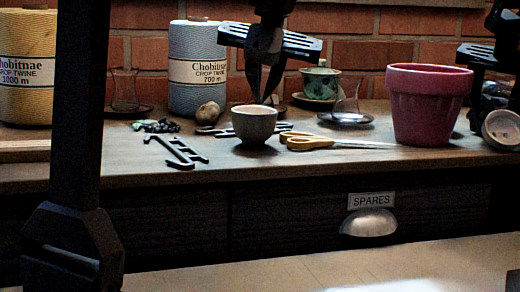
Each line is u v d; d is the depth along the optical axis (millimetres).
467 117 1091
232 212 846
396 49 1407
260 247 876
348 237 919
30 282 525
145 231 813
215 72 1089
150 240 819
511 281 797
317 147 936
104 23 482
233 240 859
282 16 784
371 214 908
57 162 502
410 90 929
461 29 1450
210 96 1095
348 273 820
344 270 829
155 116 1116
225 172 805
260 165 825
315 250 907
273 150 907
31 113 888
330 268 833
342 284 788
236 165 820
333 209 897
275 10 784
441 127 952
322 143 929
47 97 889
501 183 1617
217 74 1093
